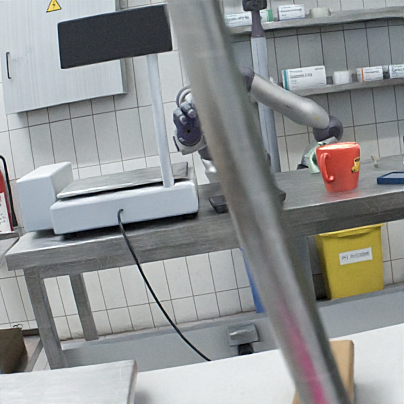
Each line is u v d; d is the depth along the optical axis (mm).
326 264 3119
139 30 1337
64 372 595
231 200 242
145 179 1446
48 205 1411
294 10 2974
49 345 1356
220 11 231
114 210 1384
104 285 3066
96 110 2933
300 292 253
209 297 3251
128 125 2996
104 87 2734
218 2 231
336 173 1585
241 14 2904
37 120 2838
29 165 2855
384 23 3322
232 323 1602
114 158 2997
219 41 229
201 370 673
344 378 540
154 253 1418
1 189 2699
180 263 3178
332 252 3082
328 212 1497
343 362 571
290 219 1471
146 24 1340
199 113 235
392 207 1544
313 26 3206
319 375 260
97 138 2955
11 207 2755
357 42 3294
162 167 1411
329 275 3123
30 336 1756
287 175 1939
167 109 3047
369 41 3312
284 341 256
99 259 1378
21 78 2592
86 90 2708
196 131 1532
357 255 3126
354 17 3029
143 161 3047
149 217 1413
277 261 247
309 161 1917
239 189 239
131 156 3024
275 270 247
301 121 2238
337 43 3263
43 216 1410
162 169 1412
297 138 3274
